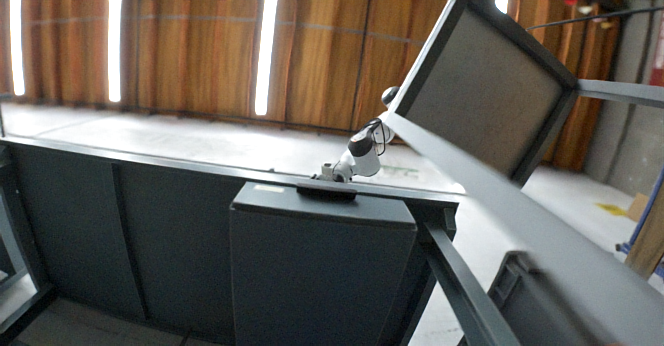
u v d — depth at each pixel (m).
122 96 4.189
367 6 3.634
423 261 0.775
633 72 3.343
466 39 0.577
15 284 0.815
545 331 0.397
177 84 4.085
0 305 0.700
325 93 4.375
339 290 0.606
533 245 0.155
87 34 4.010
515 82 0.604
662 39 2.836
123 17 3.698
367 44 4.065
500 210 0.198
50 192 0.728
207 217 0.736
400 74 4.183
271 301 0.622
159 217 0.741
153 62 4.108
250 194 0.584
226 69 4.261
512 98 0.617
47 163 0.694
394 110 0.607
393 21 3.991
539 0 3.742
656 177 2.991
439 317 1.105
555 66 0.556
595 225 2.197
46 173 0.705
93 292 0.869
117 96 3.861
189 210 0.731
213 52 3.930
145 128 3.518
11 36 3.929
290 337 0.666
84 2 3.818
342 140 4.256
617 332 0.083
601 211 2.606
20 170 0.705
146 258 0.794
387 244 0.563
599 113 4.246
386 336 0.888
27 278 0.868
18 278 0.791
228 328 0.888
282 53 4.179
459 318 0.448
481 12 0.540
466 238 1.811
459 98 0.622
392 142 4.350
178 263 0.795
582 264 0.117
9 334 0.604
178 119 4.298
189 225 0.747
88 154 0.637
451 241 0.645
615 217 2.457
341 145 3.940
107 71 4.241
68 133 2.858
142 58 4.183
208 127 3.996
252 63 4.098
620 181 3.681
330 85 4.333
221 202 0.720
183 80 4.207
